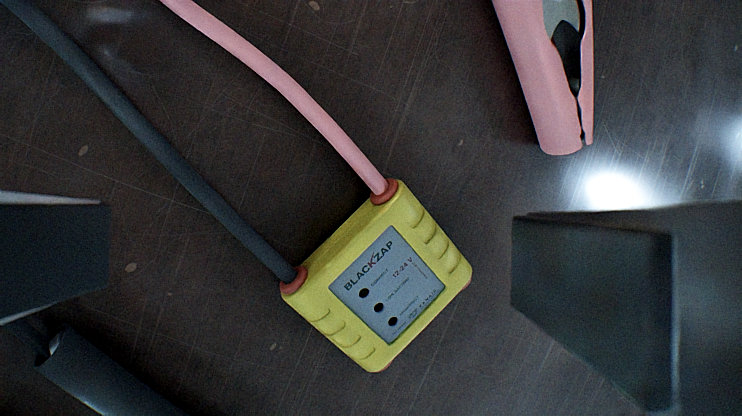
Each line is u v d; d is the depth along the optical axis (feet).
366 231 0.741
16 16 0.616
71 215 0.176
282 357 0.801
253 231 0.712
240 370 0.779
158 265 0.718
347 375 0.847
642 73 1.008
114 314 0.703
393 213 0.752
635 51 0.993
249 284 0.767
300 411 0.826
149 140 0.646
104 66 0.663
